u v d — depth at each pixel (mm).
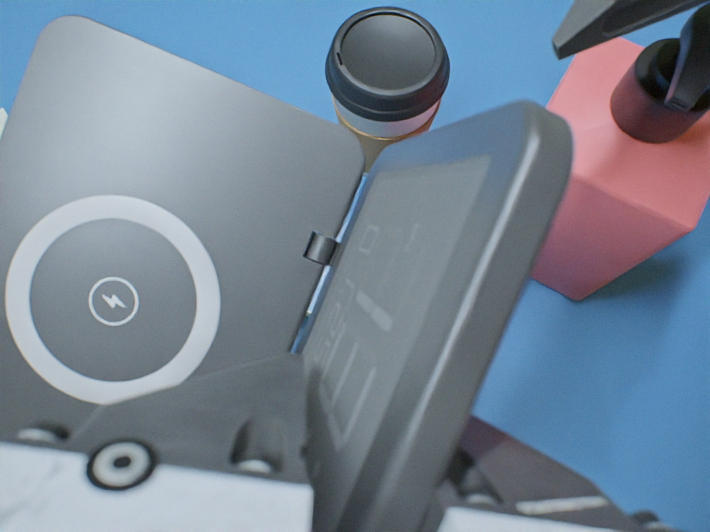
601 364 325
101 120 164
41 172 164
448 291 79
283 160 166
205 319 169
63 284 167
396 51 270
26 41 403
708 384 320
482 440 99
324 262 170
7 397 169
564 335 330
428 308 83
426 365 76
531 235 73
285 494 64
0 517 54
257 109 165
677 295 338
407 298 94
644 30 401
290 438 82
